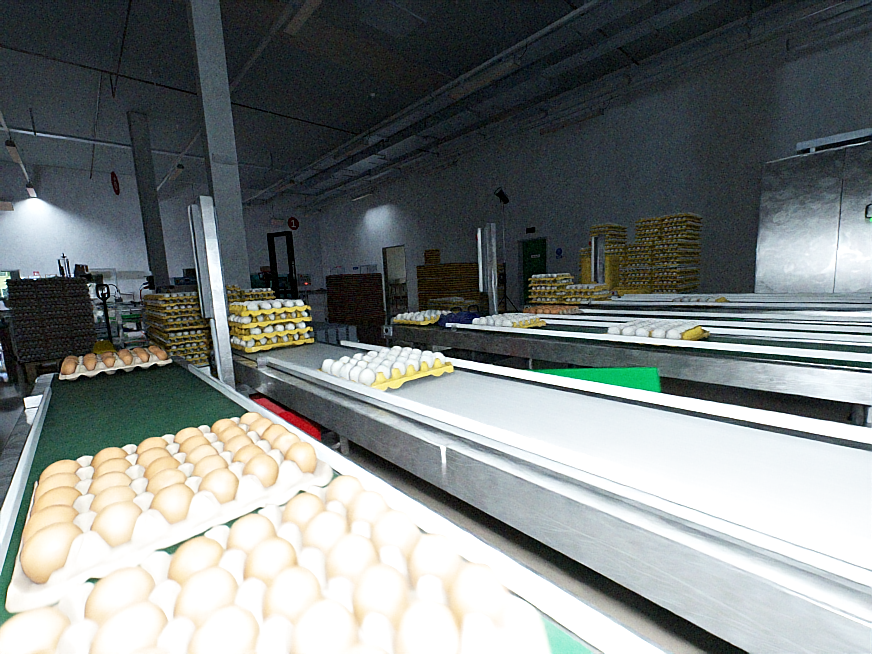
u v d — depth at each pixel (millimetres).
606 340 1464
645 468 518
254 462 472
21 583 335
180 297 3078
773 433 603
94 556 353
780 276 4003
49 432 770
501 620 267
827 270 3747
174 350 3069
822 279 3780
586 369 1396
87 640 255
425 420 733
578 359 1437
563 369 1465
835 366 969
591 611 266
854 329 1310
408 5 5481
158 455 515
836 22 5876
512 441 571
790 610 320
